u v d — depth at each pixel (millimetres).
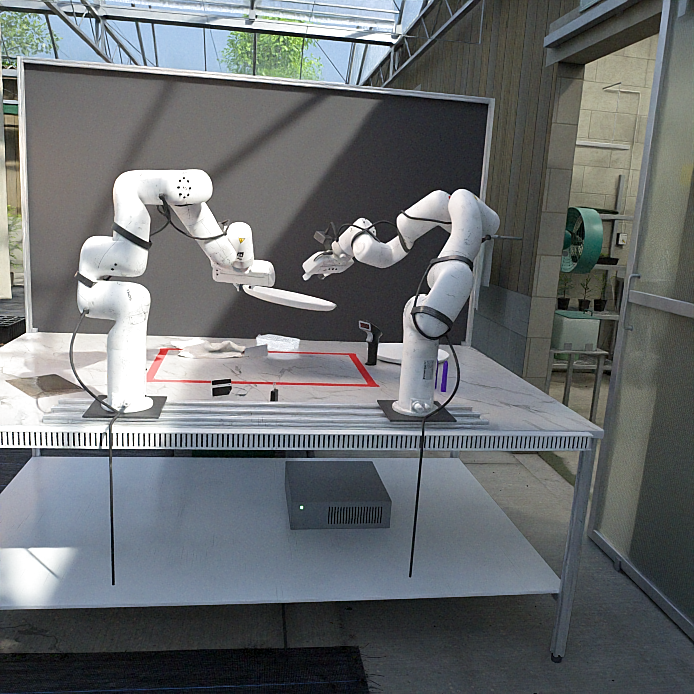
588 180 5519
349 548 2087
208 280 2650
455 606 2199
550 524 2847
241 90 2514
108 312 1571
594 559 2566
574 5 3101
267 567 1945
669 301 2240
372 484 2343
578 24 2935
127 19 6496
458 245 1663
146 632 1964
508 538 2216
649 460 2363
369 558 2033
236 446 1603
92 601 1722
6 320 5827
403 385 1738
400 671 1865
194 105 2500
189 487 2461
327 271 2084
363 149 2630
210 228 1834
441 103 2636
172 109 2492
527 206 3593
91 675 1766
